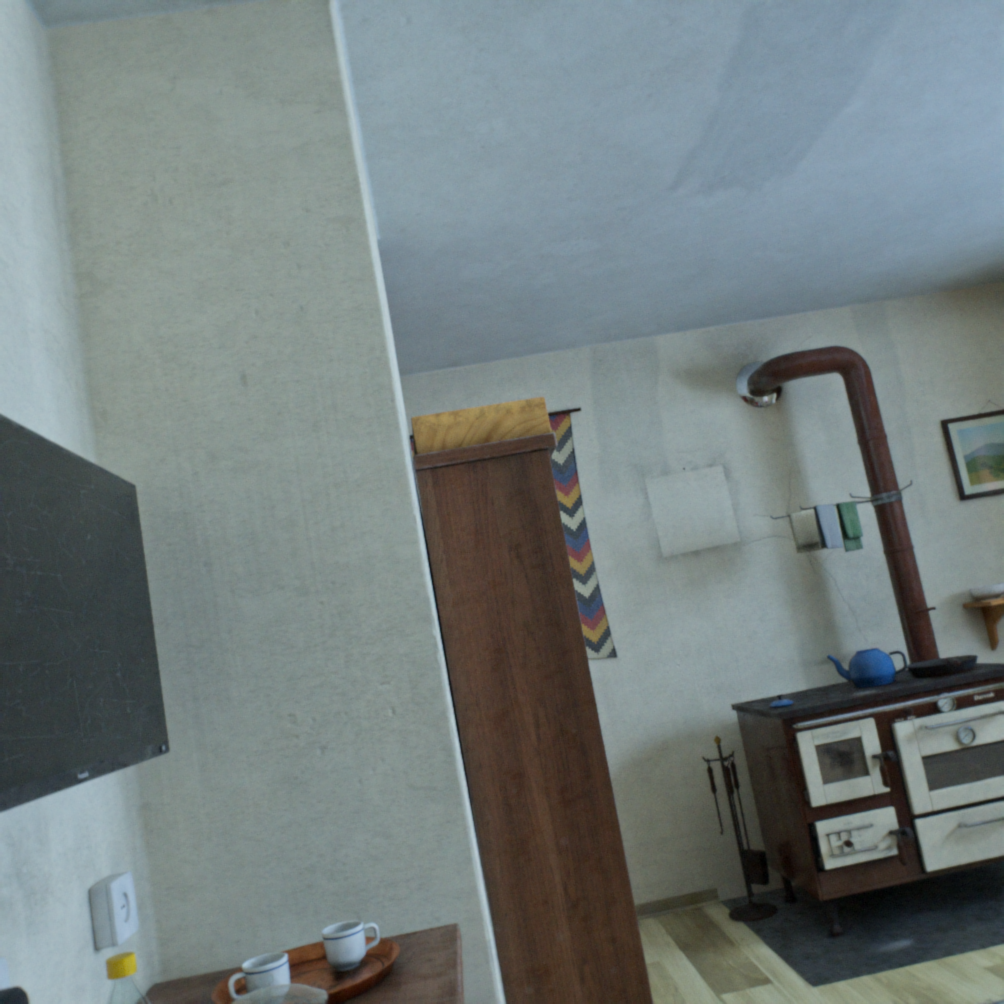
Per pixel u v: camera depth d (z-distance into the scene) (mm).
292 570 1604
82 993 1228
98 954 1298
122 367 1640
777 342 4383
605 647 4113
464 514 1835
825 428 4332
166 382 1640
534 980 1712
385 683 1586
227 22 1750
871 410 4026
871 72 2402
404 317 3534
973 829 3367
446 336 3836
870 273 4010
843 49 2273
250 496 1619
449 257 3072
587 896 1740
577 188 2754
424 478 1841
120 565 1412
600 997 1714
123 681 1340
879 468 3995
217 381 1646
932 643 3892
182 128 1713
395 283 3201
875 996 2809
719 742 3832
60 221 1661
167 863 1520
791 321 4404
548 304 3678
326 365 1661
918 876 3355
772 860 3800
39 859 1175
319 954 1443
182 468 1619
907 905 3508
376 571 1613
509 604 1813
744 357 4362
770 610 4192
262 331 1664
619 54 2133
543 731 1781
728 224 3215
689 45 2145
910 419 4363
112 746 1255
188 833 1529
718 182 2879
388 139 2313
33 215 1533
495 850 1743
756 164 2803
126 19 1736
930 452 4345
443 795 1563
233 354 1655
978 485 4321
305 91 1738
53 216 1629
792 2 2053
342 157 1722
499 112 2284
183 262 1675
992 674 3461
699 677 4127
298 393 1651
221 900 1517
